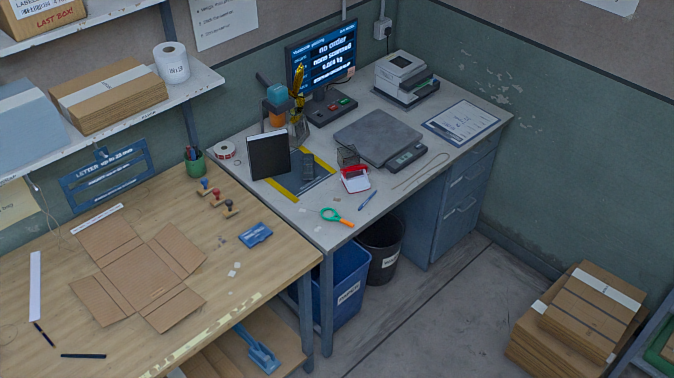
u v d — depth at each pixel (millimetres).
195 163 2273
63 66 1836
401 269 3117
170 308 1839
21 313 1845
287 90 2146
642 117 2252
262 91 2554
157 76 1814
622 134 2352
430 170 2378
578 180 2631
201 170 2313
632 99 2247
